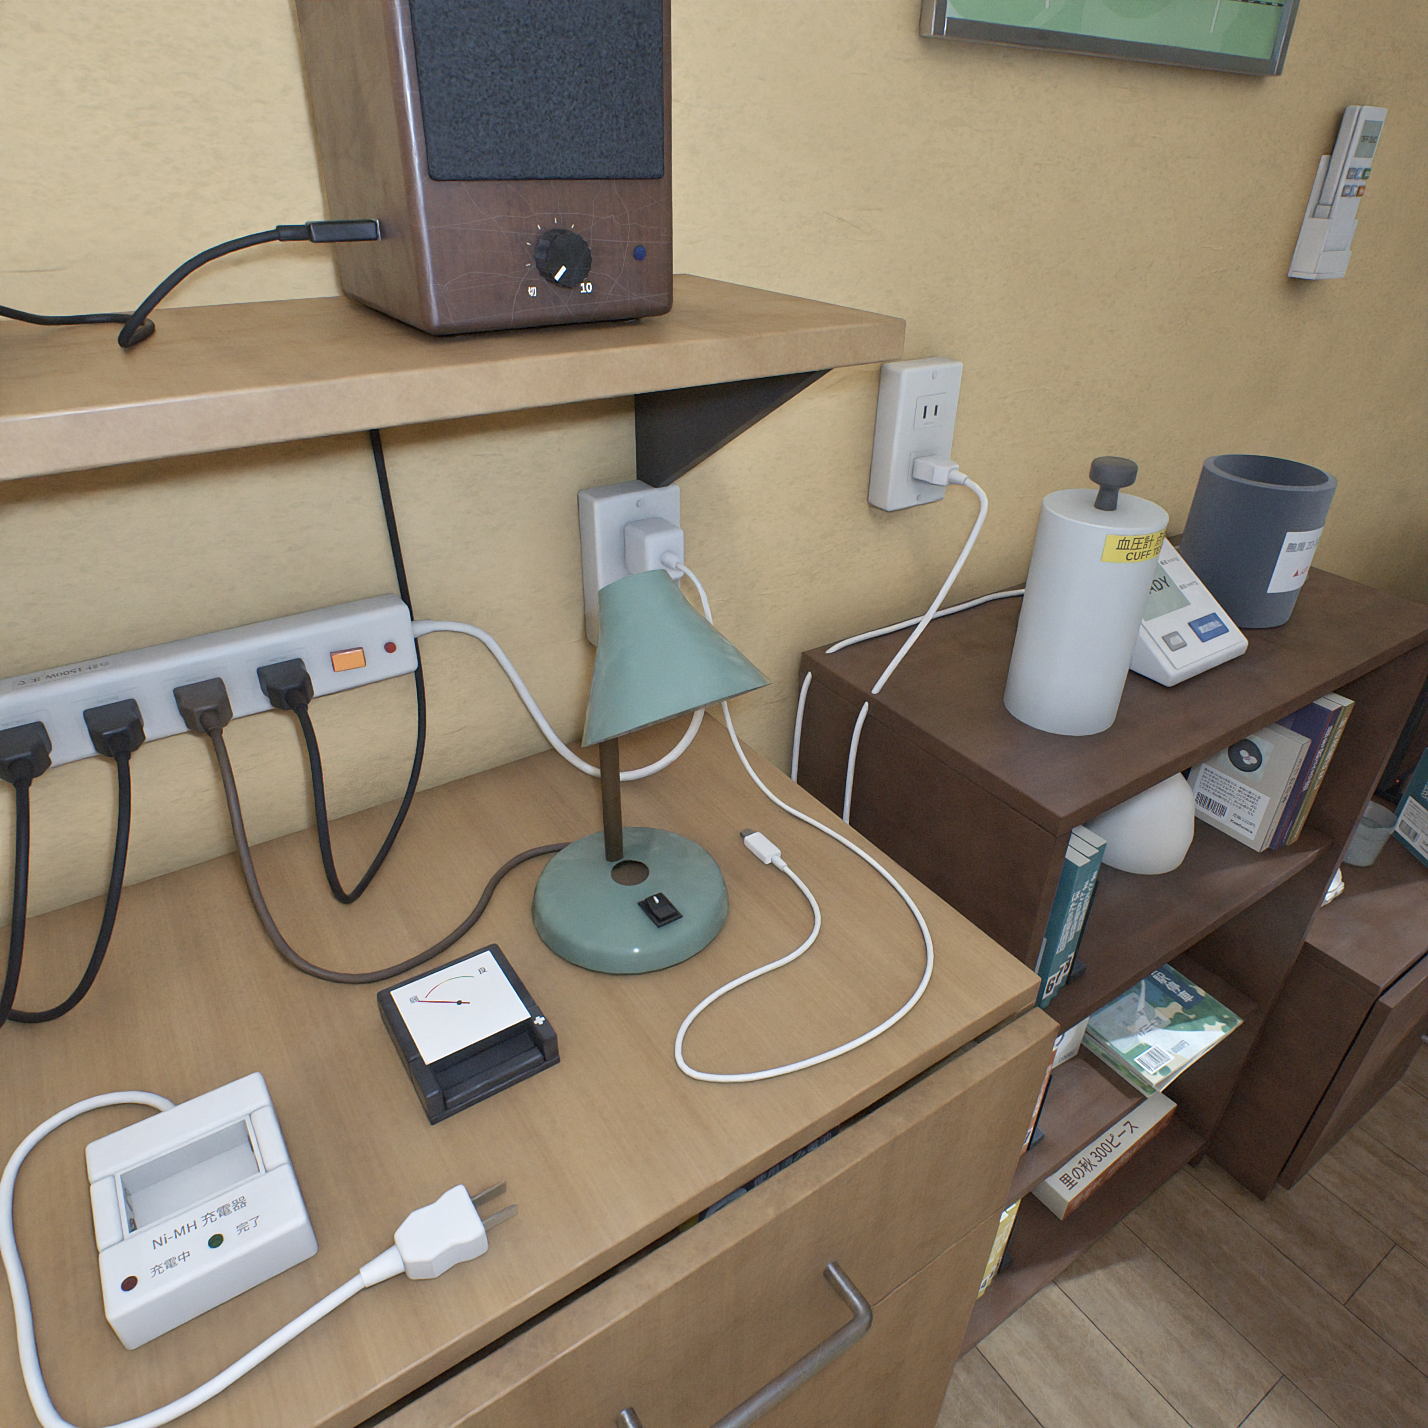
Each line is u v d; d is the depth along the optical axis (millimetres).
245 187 486
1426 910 1262
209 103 462
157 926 573
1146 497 1088
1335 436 1288
